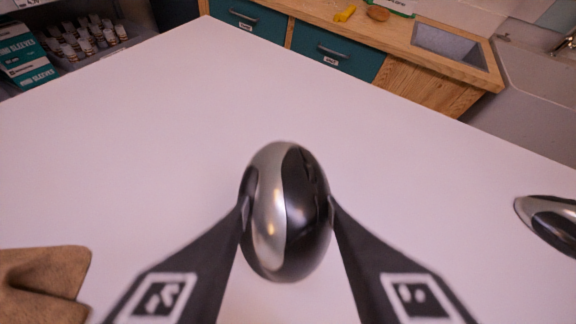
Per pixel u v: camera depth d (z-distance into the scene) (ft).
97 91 1.194
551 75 3.448
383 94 1.642
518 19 3.457
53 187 0.861
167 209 0.882
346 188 1.085
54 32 3.065
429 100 3.053
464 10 3.283
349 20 2.932
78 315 0.607
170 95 1.268
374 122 1.427
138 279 0.261
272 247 0.413
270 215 0.422
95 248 0.763
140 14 4.561
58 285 0.675
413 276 0.260
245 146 1.137
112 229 0.807
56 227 0.782
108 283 0.712
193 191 0.945
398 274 0.264
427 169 1.253
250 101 1.351
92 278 0.713
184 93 1.297
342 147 1.247
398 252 0.301
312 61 1.758
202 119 1.199
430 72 2.812
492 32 3.320
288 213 0.421
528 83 3.623
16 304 0.546
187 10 4.071
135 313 0.221
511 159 1.432
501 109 2.728
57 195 0.846
